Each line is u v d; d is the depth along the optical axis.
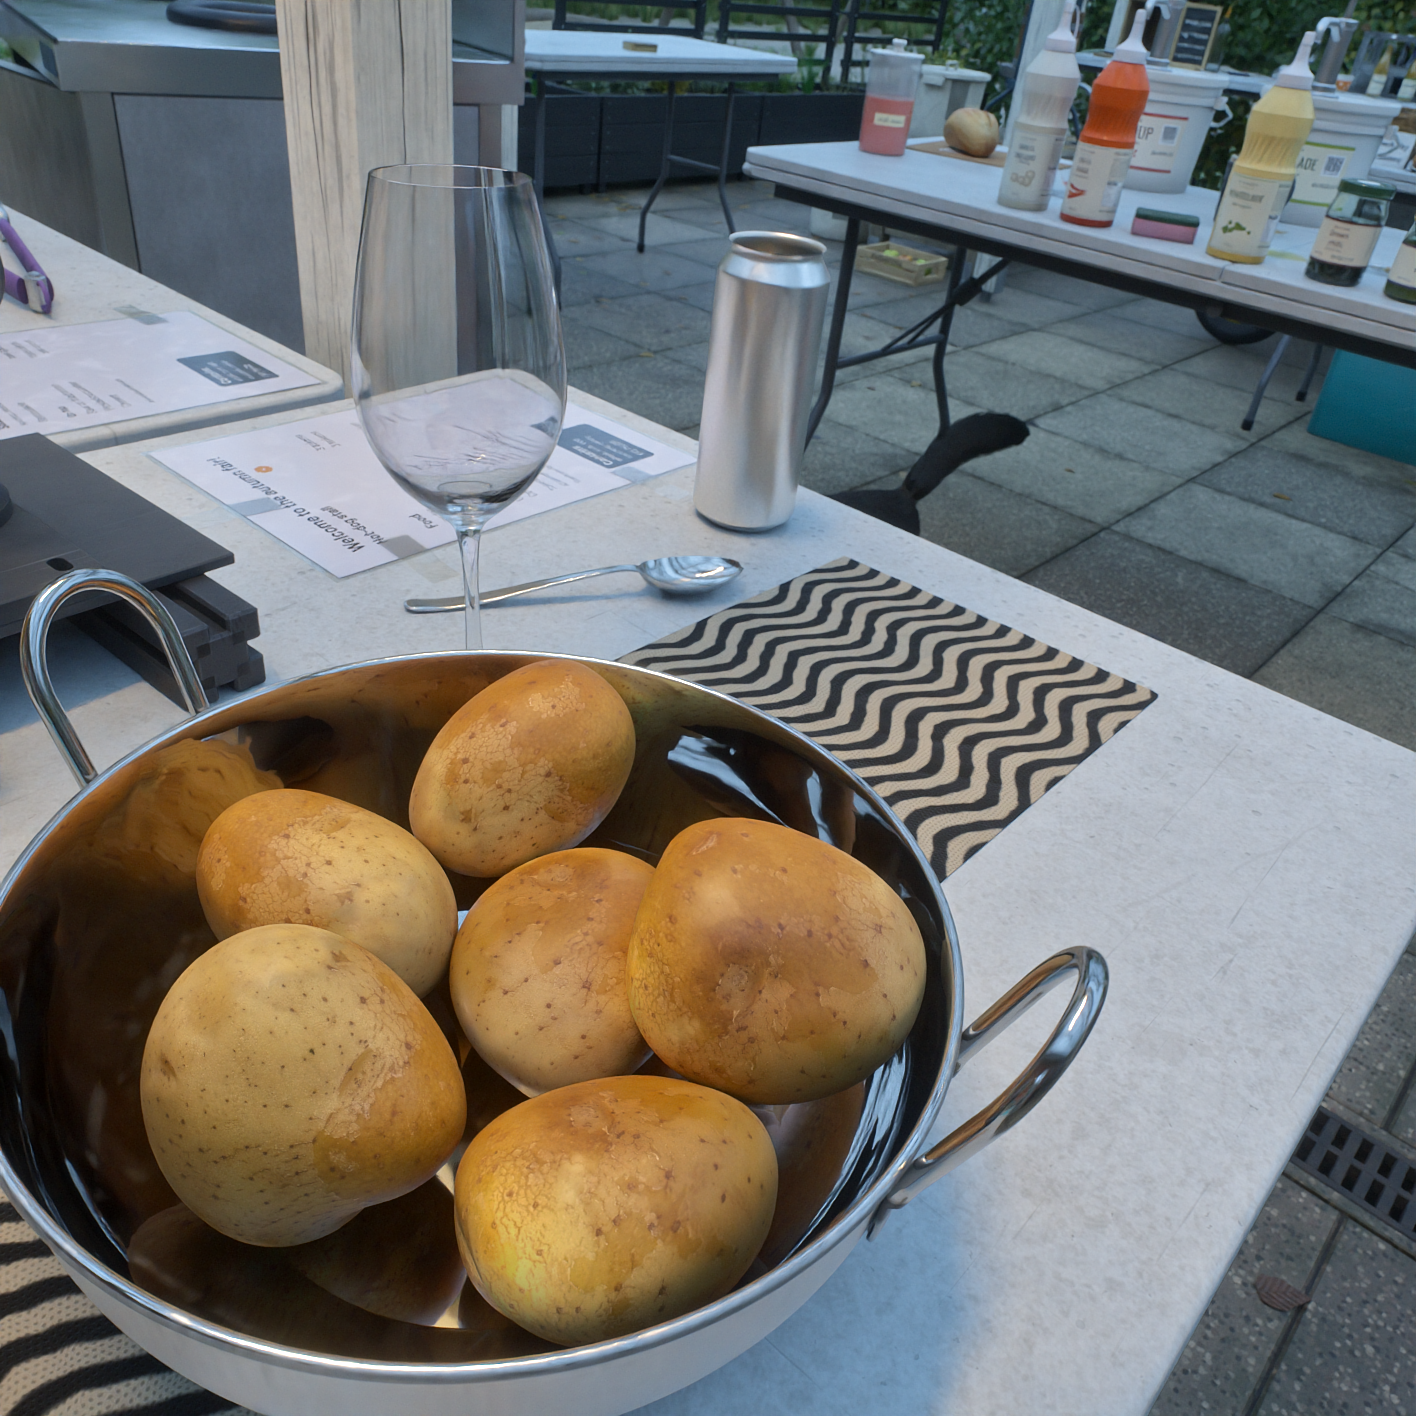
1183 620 2.360
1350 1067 1.399
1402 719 2.115
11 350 0.861
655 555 0.690
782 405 0.679
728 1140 0.280
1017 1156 0.364
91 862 0.342
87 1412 0.276
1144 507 2.872
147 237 1.726
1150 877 0.486
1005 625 0.657
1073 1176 0.360
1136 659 0.643
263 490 0.706
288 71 0.876
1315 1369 1.082
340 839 0.344
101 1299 0.238
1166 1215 0.352
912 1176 0.262
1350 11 1.879
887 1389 0.300
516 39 1.869
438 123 0.898
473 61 1.851
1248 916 0.471
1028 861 0.486
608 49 3.545
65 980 0.329
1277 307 1.609
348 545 0.658
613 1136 0.273
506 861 0.376
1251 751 0.576
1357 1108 1.348
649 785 0.440
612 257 4.464
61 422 0.762
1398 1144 1.311
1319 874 0.499
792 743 0.400
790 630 0.629
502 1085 0.363
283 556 0.642
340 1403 0.225
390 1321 0.299
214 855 0.344
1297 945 0.460
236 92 1.692
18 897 0.306
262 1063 0.277
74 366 0.848
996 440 2.025
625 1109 0.285
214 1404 0.280
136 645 0.523
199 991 0.286
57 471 0.595
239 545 0.647
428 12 0.852
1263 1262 1.169
